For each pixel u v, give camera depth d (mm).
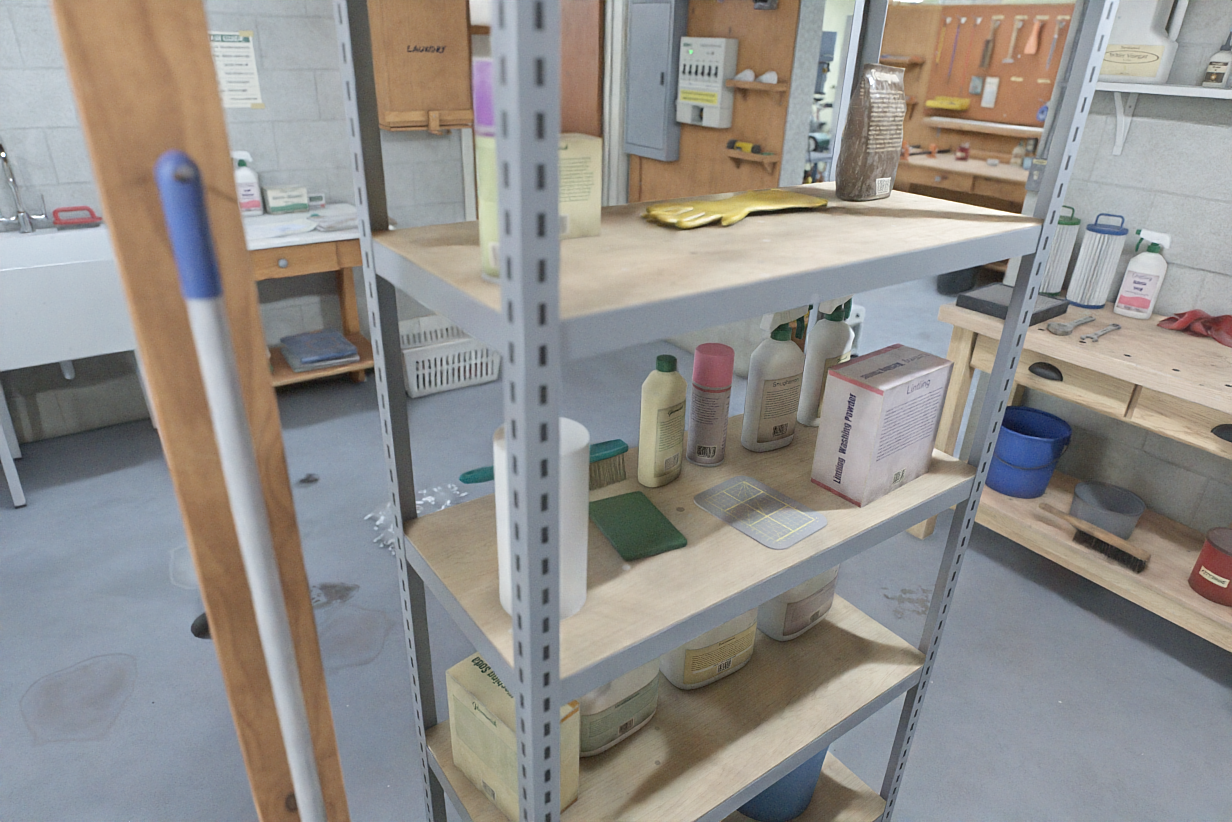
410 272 846
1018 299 1215
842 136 1212
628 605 986
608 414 3645
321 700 820
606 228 1006
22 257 2889
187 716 1985
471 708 1150
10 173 2677
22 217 2883
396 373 1045
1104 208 2513
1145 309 2387
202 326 567
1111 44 2266
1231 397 1895
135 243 566
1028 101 5710
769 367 1288
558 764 921
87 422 3333
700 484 1259
